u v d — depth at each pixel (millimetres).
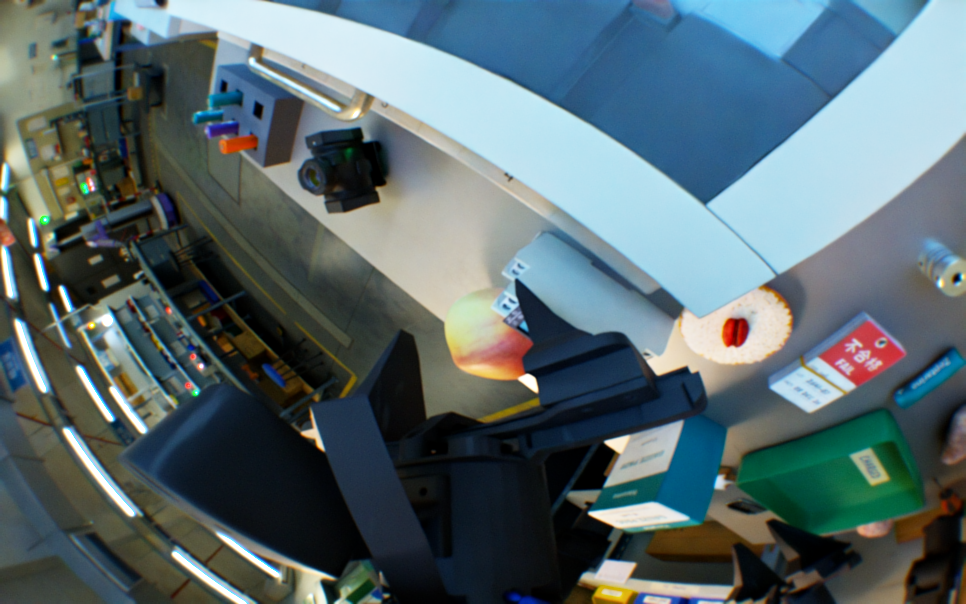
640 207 82
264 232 2200
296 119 286
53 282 4934
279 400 3313
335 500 51
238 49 266
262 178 1816
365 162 242
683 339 222
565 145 82
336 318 2314
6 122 1579
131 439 2675
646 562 893
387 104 163
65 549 520
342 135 221
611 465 1190
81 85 2251
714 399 233
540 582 67
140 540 1817
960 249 72
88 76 2218
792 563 122
